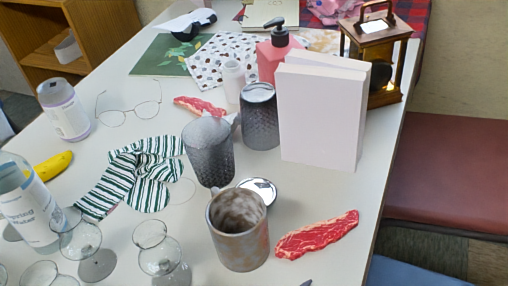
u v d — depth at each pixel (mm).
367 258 572
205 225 641
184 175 726
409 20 1050
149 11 1634
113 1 1497
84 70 1516
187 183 711
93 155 790
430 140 1106
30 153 813
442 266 1342
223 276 574
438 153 1069
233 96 847
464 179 998
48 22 1711
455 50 1266
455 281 813
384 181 670
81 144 818
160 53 1046
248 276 570
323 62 606
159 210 671
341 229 599
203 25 1129
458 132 1118
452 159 1049
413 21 1044
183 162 751
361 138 671
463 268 1330
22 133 864
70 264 614
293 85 608
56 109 759
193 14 1085
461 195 964
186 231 637
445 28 1233
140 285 577
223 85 920
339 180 682
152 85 950
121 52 1081
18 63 1623
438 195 970
